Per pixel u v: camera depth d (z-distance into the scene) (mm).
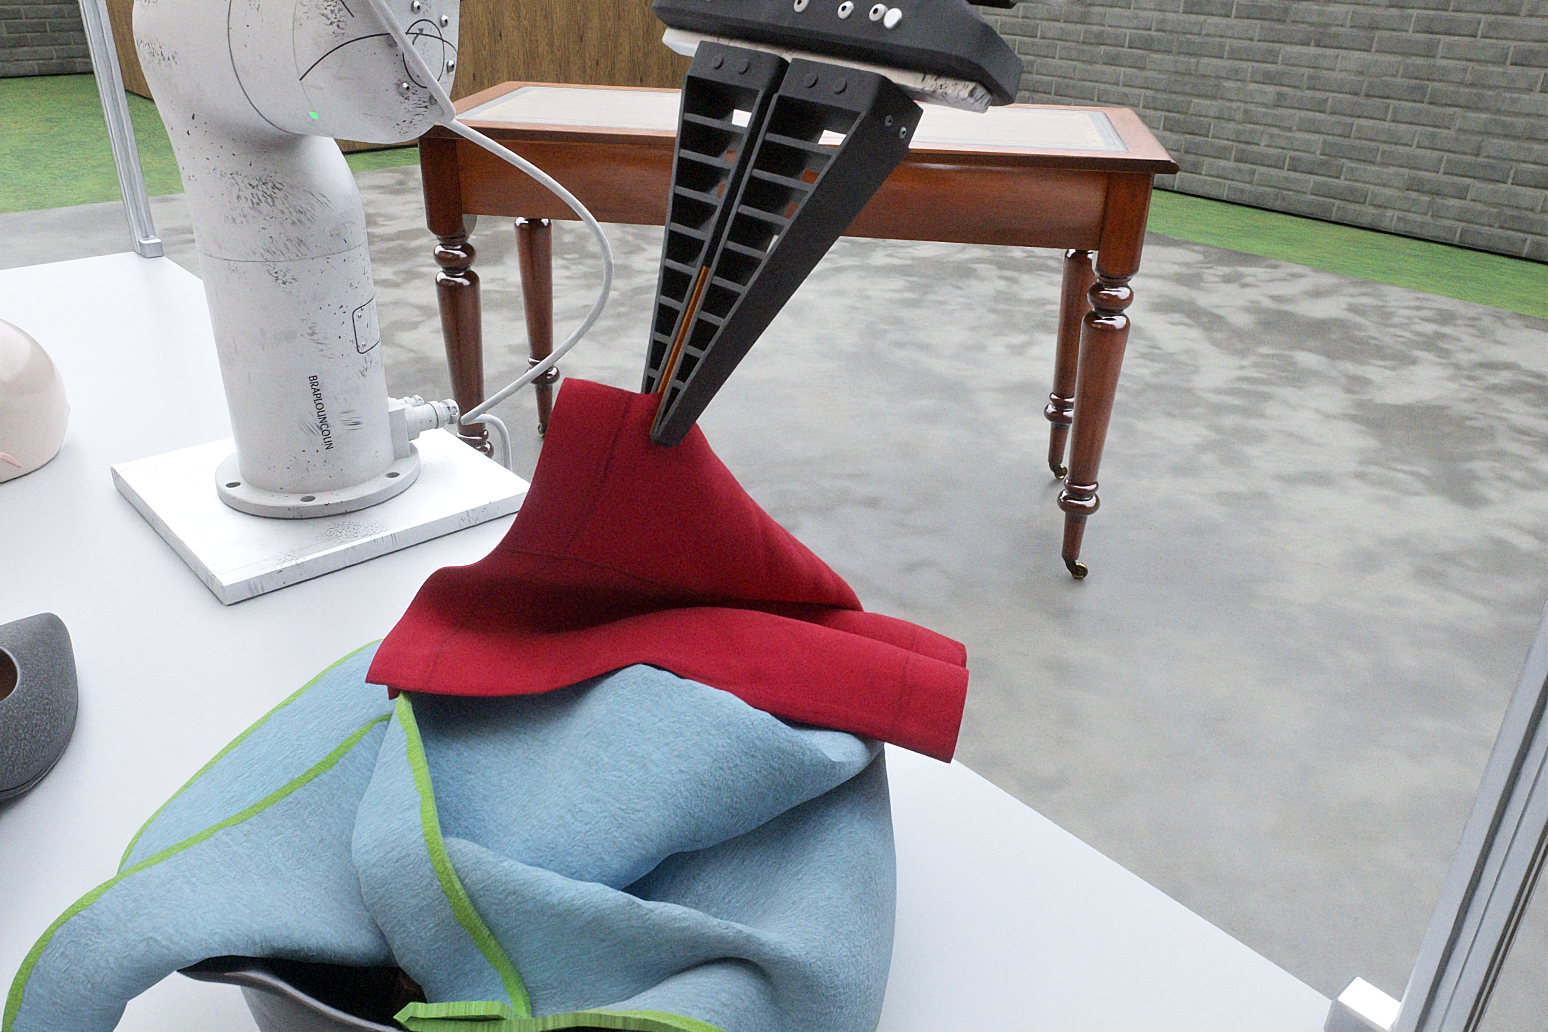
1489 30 4127
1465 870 378
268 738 438
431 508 758
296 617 670
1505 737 357
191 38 631
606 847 366
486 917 365
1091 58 5241
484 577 454
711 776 370
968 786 555
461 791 411
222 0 620
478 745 425
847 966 360
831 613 477
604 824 369
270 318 699
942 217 1894
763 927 363
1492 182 4249
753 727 375
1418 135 4379
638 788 370
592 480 397
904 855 514
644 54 6332
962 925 480
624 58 6260
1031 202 1864
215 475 771
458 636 449
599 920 350
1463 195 4327
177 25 633
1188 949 472
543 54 5946
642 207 1956
